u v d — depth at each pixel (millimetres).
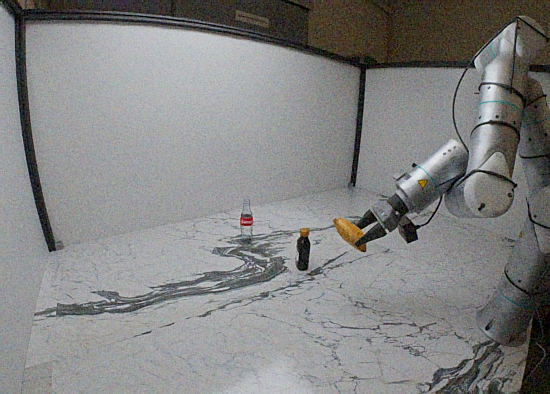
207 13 1243
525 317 450
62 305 562
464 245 1009
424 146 1405
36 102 661
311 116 1468
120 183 946
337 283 771
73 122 766
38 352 407
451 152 519
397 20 2346
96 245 890
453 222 1271
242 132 1229
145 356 470
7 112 517
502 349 464
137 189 998
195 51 964
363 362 488
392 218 571
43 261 702
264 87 1223
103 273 730
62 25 628
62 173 790
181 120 1029
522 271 450
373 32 2307
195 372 452
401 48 2416
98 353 450
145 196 1029
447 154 524
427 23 2106
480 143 421
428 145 1382
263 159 1354
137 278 731
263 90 1225
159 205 1080
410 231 591
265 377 455
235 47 1063
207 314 620
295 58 1276
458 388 394
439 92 1253
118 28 751
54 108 708
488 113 410
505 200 376
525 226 452
